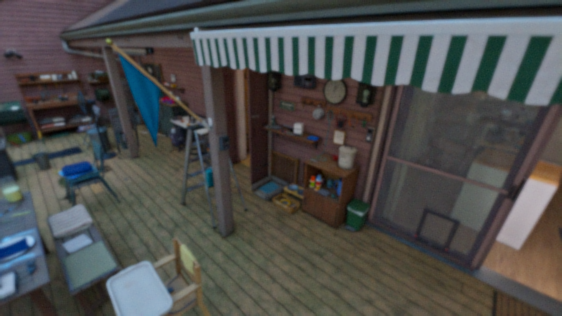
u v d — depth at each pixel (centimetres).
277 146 401.5
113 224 313.1
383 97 260.3
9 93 553.6
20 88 556.9
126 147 540.9
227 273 249.2
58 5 567.3
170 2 232.8
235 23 158.1
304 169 328.3
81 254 209.1
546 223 328.5
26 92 574.0
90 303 215.7
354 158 291.4
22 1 523.6
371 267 258.9
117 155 510.8
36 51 564.8
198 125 291.2
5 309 207.3
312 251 278.9
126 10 338.5
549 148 494.7
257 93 357.2
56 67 600.1
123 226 310.1
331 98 300.9
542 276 249.0
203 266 256.4
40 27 557.2
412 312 214.2
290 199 358.8
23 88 568.1
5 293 140.9
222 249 278.7
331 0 108.0
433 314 212.8
